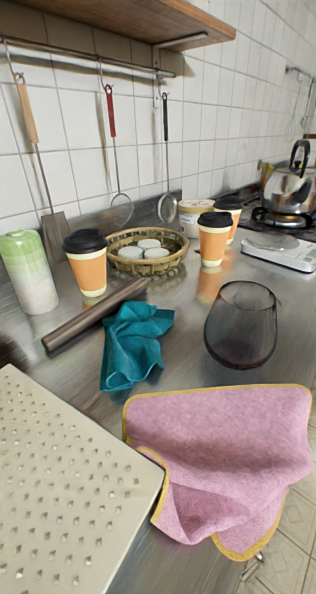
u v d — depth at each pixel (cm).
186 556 19.1
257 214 95.2
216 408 29.1
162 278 55.1
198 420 27.9
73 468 19.7
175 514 18.7
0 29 40.3
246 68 97.1
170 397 30.4
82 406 29.8
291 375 33.0
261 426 27.2
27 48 40.4
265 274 55.9
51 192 55.7
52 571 15.0
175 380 32.7
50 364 35.2
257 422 27.6
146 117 68.5
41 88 47.5
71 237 45.7
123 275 56.4
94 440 21.5
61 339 37.5
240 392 30.8
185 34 55.5
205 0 52.5
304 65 139.7
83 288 47.9
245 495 20.1
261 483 20.7
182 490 22.2
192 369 34.2
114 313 44.8
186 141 84.4
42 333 40.7
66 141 54.4
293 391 30.6
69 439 21.6
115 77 57.9
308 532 81.6
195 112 83.0
